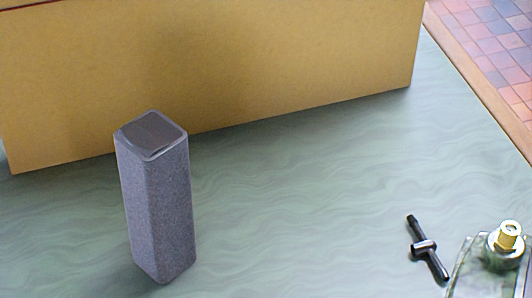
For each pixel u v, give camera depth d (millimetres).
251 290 457
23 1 439
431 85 576
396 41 542
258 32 502
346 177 516
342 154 530
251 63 517
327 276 464
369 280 462
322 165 523
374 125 548
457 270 290
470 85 577
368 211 496
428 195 505
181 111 526
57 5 447
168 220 428
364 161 525
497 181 513
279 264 470
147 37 479
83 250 477
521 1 2095
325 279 462
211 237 483
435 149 532
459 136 540
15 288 459
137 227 440
